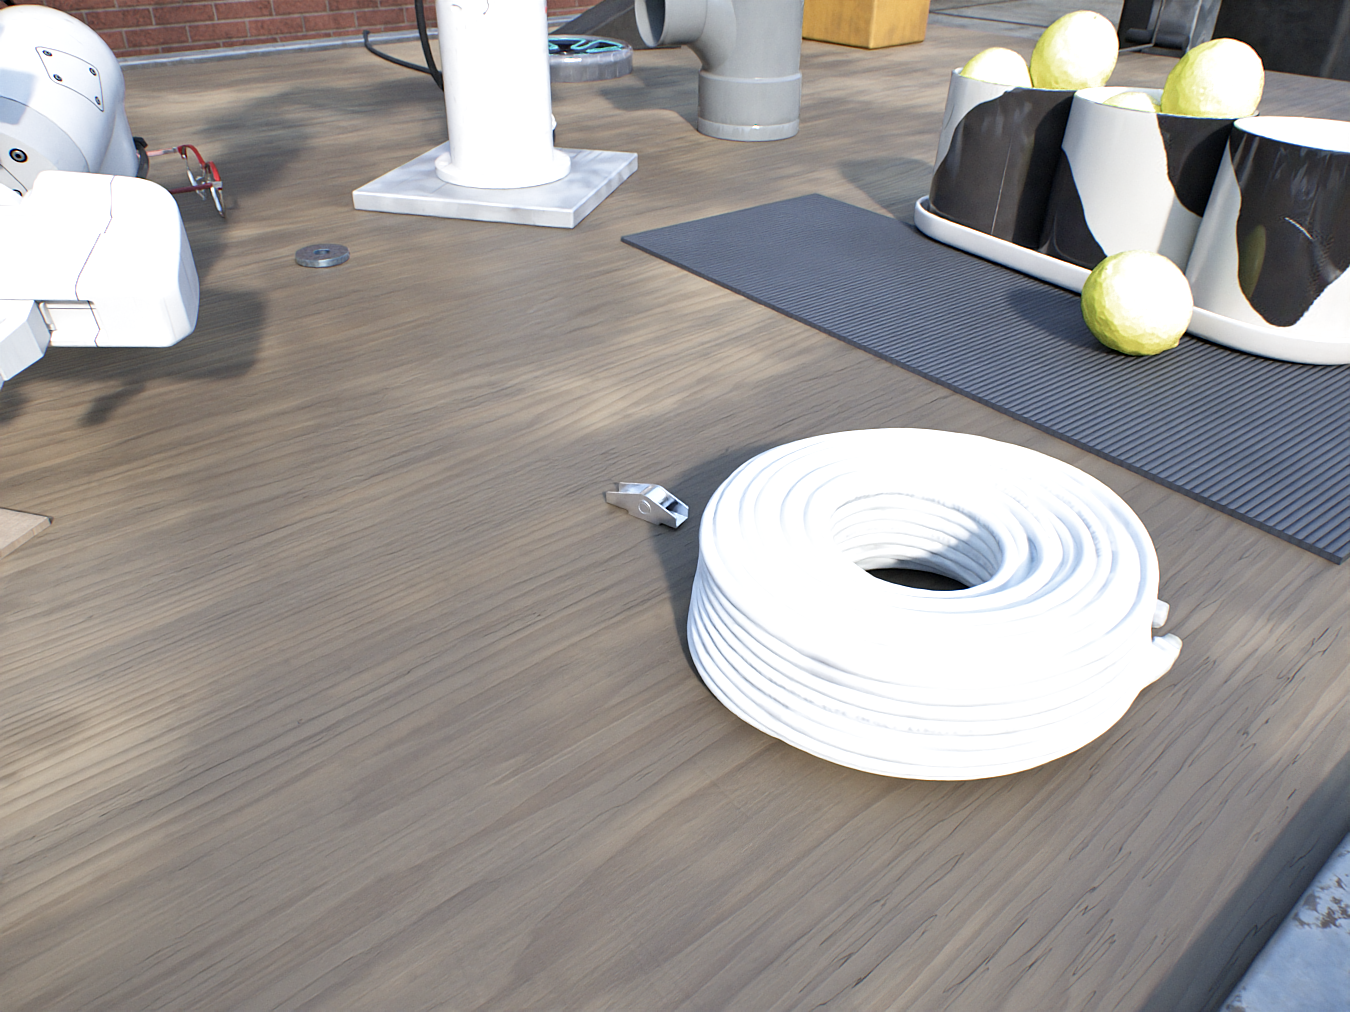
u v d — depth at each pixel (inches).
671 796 13.46
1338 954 11.08
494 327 26.78
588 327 26.84
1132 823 13.15
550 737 14.34
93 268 17.43
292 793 13.44
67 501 19.42
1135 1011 11.00
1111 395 23.35
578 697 15.02
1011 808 13.34
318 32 157.50
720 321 27.27
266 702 14.87
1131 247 27.50
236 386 23.67
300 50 63.05
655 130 46.28
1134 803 13.43
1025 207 30.75
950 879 12.40
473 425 22.16
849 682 12.83
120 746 14.11
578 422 22.33
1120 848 12.82
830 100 52.43
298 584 17.28
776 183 38.92
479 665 15.60
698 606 15.22
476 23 33.21
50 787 13.48
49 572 17.50
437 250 31.95
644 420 22.44
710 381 24.14
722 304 28.31
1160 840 12.93
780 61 43.25
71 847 12.68
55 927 11.73
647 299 28.58
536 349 25.61
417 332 26.45
